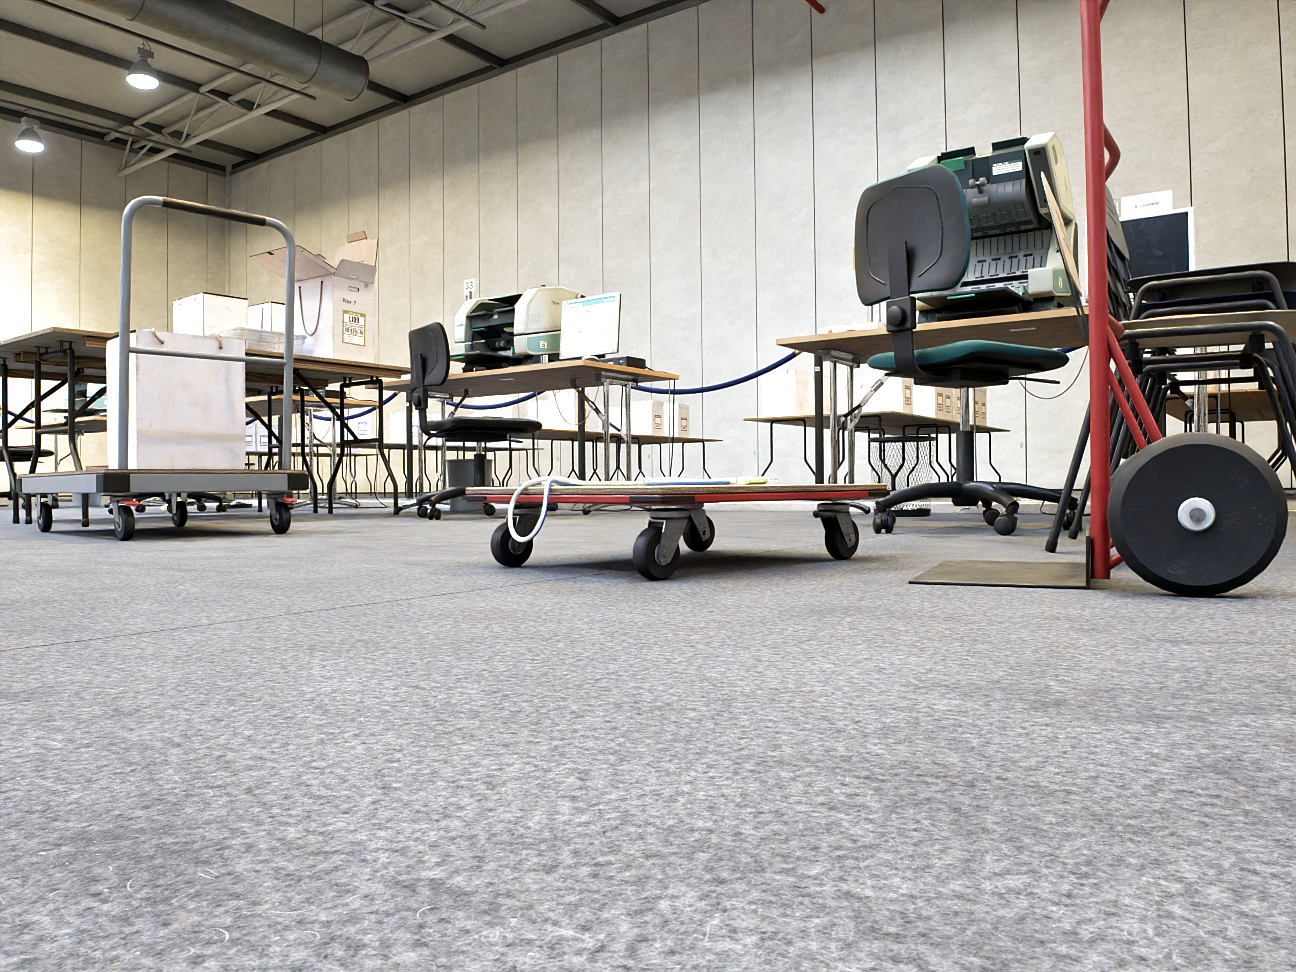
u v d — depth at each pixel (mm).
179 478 2653
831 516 1754
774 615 1016
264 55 15052
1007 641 829
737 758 486
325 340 4565
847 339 3674
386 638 883
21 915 302
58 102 20400
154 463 2785
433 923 302
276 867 347
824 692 638
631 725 556
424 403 4072
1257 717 545
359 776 459
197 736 532
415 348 4162
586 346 4903
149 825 389
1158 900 309
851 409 4010
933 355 2589
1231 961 266
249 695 640
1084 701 597
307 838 376
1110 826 379
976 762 472
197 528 3373
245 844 369
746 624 953
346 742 521
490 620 998
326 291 4557
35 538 2745
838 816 398
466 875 341
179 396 2839
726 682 675
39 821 391
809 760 481
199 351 2885
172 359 2823
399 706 608
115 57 18578
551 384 5219
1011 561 1599
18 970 266
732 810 408
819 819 395
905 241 2560
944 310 3704
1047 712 571
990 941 285
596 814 405
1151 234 3388
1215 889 315
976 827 382
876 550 1969
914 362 2580
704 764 477
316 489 5262
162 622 991
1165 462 1119
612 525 3325
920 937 289
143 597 1222
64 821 392
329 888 329
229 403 2958
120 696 634
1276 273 2243
